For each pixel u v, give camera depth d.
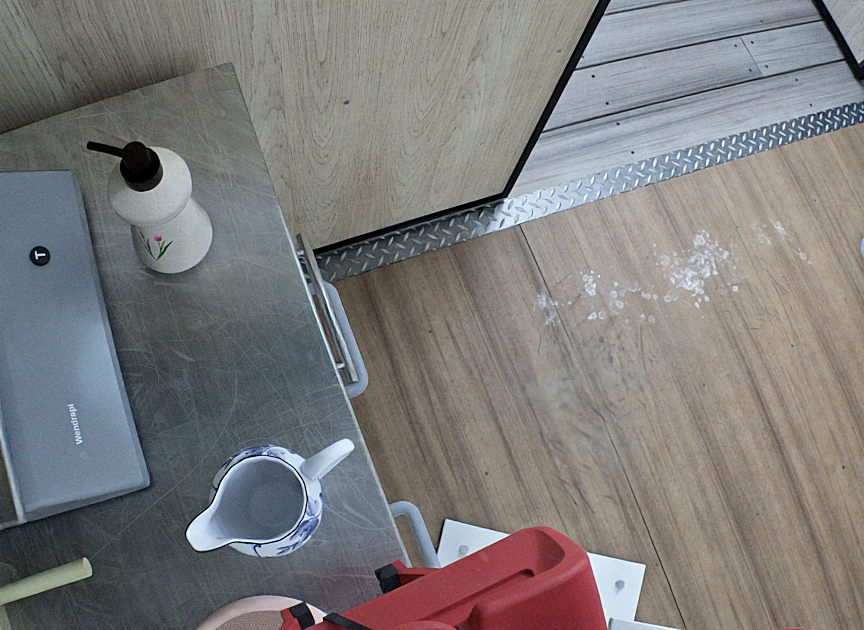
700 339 1.720
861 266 1.840
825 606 1.575
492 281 1.695
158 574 0.614
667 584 1.551
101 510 0.623
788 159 1.901
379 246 1.685
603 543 1.561
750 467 1.648
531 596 0.305
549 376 1.650
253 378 0.673
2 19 0.671
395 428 1.578
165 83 0.745
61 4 0.691
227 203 0.716
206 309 0.685
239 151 0.733
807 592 1.580
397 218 1.625
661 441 1.639
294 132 1.127
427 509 1.538
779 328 1.755
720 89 1.936
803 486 1.650
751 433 1.671
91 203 0.700
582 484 1.592
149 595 0.608
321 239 1.578
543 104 1.346
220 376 0.670
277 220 0.718
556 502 1.574
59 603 0.595
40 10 0.685
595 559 1.536
